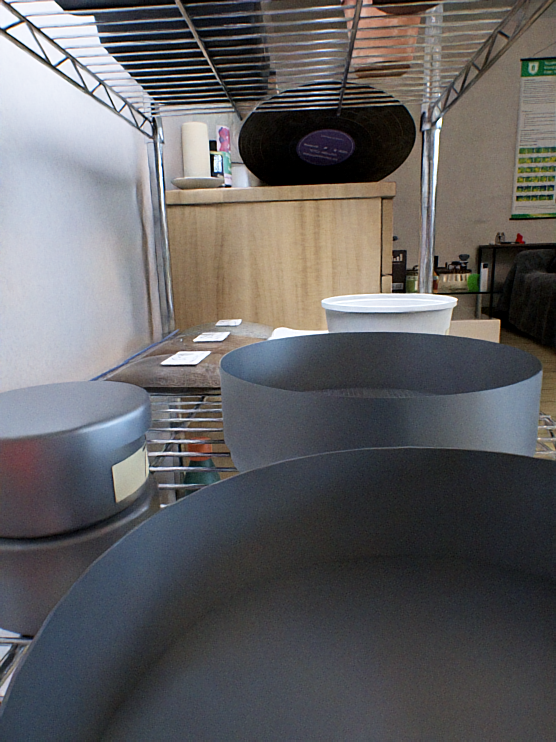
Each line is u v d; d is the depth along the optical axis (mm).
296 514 202
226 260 885
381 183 837
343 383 437
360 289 881
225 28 473
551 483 190
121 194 748
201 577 179
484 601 186
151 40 507
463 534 209
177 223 876
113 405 185
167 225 821
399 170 4256
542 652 162
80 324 609
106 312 687
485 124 4136
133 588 151
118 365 556
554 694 147
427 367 413
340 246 867
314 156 883
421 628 174
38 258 518
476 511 205
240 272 888
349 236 863
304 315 898
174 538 166
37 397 199
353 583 198
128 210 775
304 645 168
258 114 778
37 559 165
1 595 174
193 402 456
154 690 152
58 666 117
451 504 208
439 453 204
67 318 577
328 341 427
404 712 142
